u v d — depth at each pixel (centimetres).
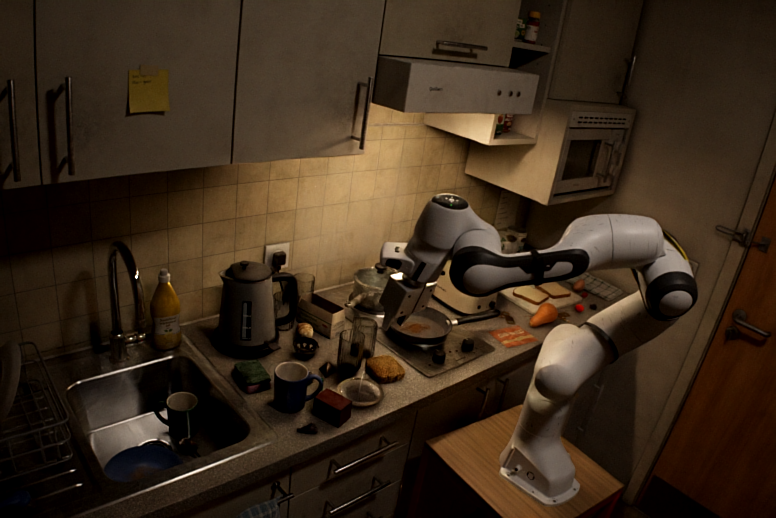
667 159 205.1
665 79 198.8
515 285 107.9
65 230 128.7
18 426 112.1
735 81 180.0
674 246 112.7
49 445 102.5
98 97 94.4
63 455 110.6
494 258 105.3
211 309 166.9
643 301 114.6
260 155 121.8
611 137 206.4
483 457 149.5
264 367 149.8
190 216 150.0
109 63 93.1
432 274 117.4
